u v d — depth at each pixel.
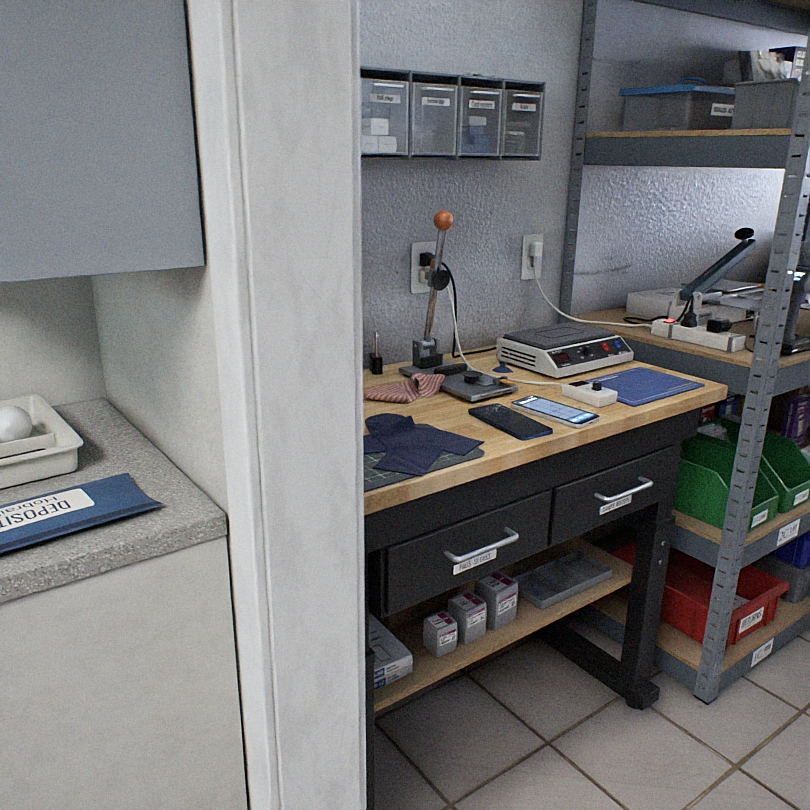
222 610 0.958
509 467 1.227
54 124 0.693
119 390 1.263
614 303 2.164
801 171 1.438
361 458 0.885
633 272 2.178
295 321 0.773
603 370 1.685
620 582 1.733
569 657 1.985
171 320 0.964
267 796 0.956
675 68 2.040
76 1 0.677
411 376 1.594
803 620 2.109
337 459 0.857
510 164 1.779
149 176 0.757
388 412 1.397
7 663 0.808
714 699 1.875
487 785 1.618
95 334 1.311
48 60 0.677
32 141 0.687
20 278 0.712
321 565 0.886
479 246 1.792
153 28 0.721
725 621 1.788
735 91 1.616
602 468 1.437
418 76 1.452
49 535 0.838
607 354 1.696
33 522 0.850
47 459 0.994
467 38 1.607
